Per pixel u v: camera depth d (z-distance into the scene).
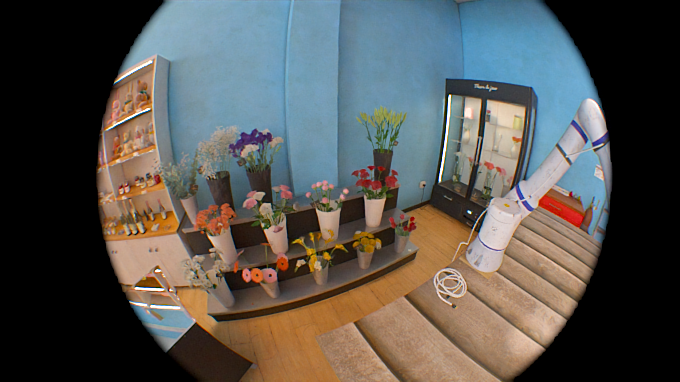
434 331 0.415
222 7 0.804
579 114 0.248
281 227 1.129
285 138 1.573
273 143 1.196
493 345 0.287
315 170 1.658
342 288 1.430
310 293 1.279
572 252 0.476
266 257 1.205
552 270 0.458
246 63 1.168
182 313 0.386
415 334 0.417
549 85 1.196
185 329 0.322
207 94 1.090
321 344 0.393
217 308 0.932
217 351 0.427
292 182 1.625
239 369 0.507
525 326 0.288
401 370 0.301
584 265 0.323
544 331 0.206
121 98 0.497
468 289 0.551
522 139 1.415
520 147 1.459
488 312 0.423
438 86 2.249
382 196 1.582
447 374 0.251
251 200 1.053
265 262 1.215
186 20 0.660
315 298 1.320
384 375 0.291
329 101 1.502
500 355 0.236
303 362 0.798
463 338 0.360
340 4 1.295
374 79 1.781
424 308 0.510
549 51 0.959
